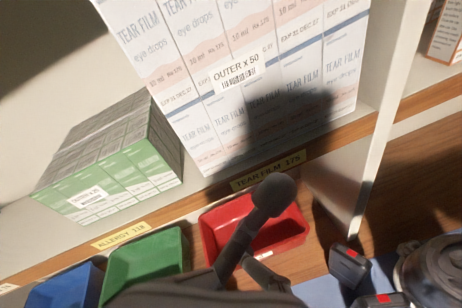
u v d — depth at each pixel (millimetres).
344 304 344
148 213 227
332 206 393
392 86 169
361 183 263
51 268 258
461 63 181
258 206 128
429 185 401
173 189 233
